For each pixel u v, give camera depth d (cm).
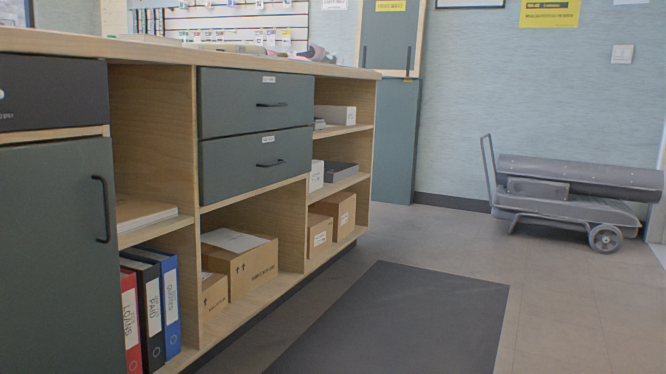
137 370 116.1
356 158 251.3
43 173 81.0
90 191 90.4
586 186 272.0
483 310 188.4
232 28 399.2
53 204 83.5
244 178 138.3
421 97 344.9
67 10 439.4
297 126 177.6
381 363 149.4
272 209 189.3
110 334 99.2
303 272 188.7
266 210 190.6
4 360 78.3
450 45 329.6
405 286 208.7
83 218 89.6
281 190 185.9
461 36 325.4
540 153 318.2
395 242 268.6
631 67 286.8
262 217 192.1
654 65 281.6
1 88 72.8
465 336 167.8
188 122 118.3
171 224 116.0
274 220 189.9
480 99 328.0
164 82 119.2
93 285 93.7
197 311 129.2
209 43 157.0
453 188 347.5
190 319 131.0
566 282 220.4
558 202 272.0
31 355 82.9
